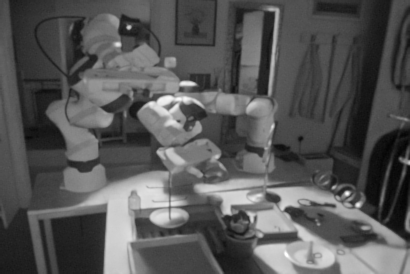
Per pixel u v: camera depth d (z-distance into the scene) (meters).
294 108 2.946
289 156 2.840
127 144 4.782
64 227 2.453
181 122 1.053
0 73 2.390
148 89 0.672
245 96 1.471
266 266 0.787
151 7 2.483
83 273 1.938
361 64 3.032
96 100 0.852
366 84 3.111
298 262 0.786
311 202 1.128
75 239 2.299
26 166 2.717
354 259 0.819
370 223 1.006
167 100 1.271
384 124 2.525
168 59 2.624
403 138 2.338
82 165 1.198
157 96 2.687
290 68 2.888
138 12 4.759
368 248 0.840
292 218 1.031
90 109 1.123
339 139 3.088
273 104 1.399
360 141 3.301
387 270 0.749
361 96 3.139
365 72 3.068
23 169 2.645
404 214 2.369
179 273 0.744
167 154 0.894
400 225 2.576
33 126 5.720
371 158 2.525
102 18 1.003
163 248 0.842
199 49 2.662
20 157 2.604
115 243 0.865
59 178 1.345
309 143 3.172
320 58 2.921
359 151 2.892
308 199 1.151
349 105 2.994
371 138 2.538
